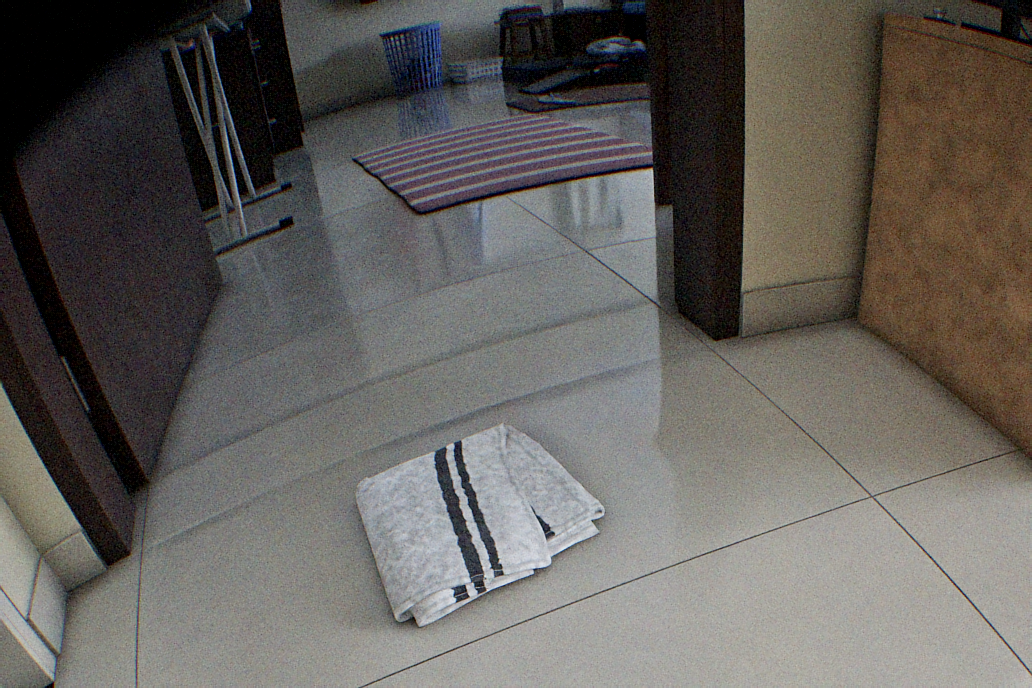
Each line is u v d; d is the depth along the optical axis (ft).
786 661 2.194
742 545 2.475
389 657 2.277
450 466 2.645
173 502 2.881
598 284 3.741
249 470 2.944
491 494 2.532
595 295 3.653
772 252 2.979
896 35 1.992
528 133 6.516
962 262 2.539
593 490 2.671
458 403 3.079
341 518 2.682
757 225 2.832
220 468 2.986
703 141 2.498
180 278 3.582
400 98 10.682
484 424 2.965
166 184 3.232
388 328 3.617
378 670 2.250
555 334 3.399
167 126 3.121
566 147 5.891
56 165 1.769
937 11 1.831
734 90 2.231
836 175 2.720
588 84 8.942
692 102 2.393
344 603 2.423
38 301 2.562
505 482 2.595
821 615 2.289
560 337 3.377
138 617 2.480
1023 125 1.799
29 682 2.244
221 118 4.692
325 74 10.312
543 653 2.254
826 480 2.661
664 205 4.600
